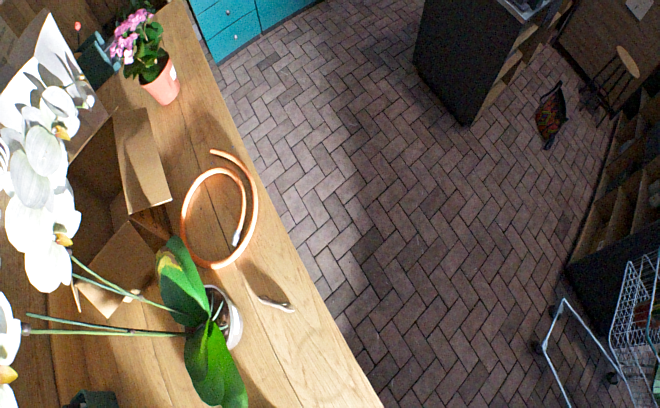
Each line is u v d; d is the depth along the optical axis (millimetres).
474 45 1324
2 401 56
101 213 535
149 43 562
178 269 370
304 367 485
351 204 1584
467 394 1219
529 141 1783
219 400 326
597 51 1795
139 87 753
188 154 649
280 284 540
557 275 1424
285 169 1667
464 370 1262
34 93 120
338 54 2029
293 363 487
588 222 1432
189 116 695
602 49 1735
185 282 374
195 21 1999
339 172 1657
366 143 1734
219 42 1809
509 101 1913
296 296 532
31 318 334
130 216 396
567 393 1167
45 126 119
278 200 1590
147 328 493
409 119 1808
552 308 1290
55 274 129
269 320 514
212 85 735
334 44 2073
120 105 728
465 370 1262
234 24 1802
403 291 1413
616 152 1664
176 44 821
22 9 494
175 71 768
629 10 1323
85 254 411
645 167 1007
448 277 1438
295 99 1862
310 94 1877
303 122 1789
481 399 1204
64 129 137
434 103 1871
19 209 99
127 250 402
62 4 836
